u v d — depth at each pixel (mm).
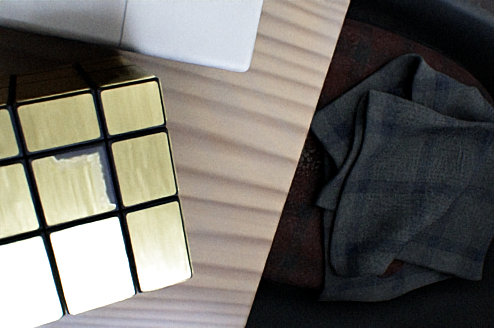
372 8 905
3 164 132
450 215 992
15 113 130
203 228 219
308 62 216
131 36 156
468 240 1017
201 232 219
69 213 140
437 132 908
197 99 204
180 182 210
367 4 897
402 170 916
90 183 140
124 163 142
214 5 162
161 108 141
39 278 142
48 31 149
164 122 143
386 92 879
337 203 899
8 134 130
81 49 185
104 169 140
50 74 166
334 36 217
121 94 137
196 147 209
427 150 924
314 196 896
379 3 890
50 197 137
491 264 1070
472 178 958
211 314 230
